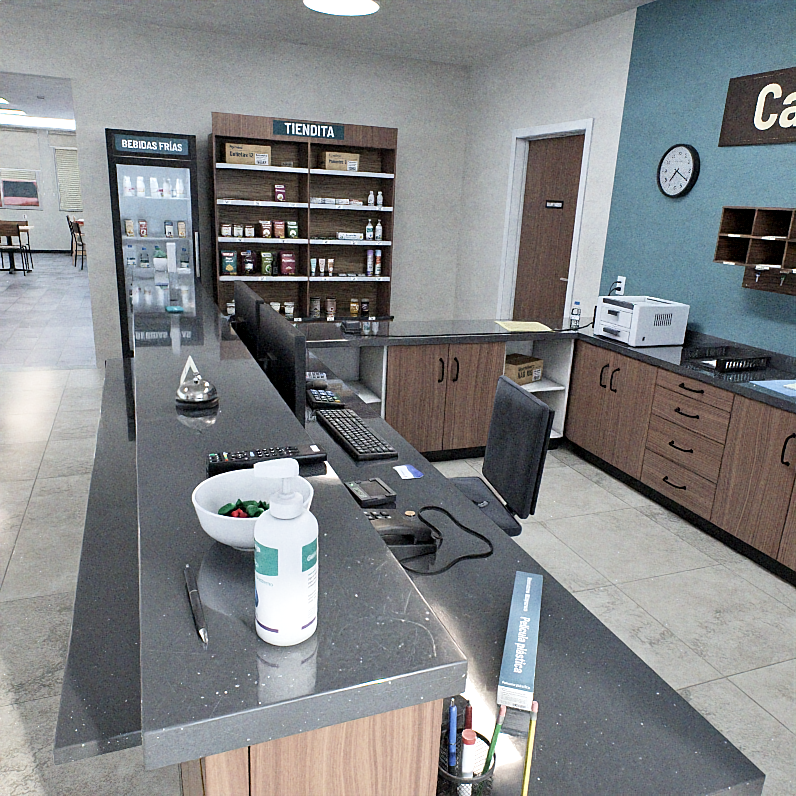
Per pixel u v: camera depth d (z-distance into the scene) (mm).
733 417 3112
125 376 2984
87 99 5260
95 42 5176
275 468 626
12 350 6307
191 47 5413
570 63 4871
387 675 631
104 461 2064
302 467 1097
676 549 3204
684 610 2720
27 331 7120
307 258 5853
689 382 3347
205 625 678
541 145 5465
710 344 3804
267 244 6035
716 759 965
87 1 4723
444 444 4040
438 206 6540
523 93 5465
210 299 2707
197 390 1354
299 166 5919
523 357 4400
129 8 4846
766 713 2186
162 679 612
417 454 2049
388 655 658
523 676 1034
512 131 5654
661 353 3655
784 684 2325
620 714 1040
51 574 2760
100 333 5769
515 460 2439
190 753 572
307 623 665
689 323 3965
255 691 603
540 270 5585
